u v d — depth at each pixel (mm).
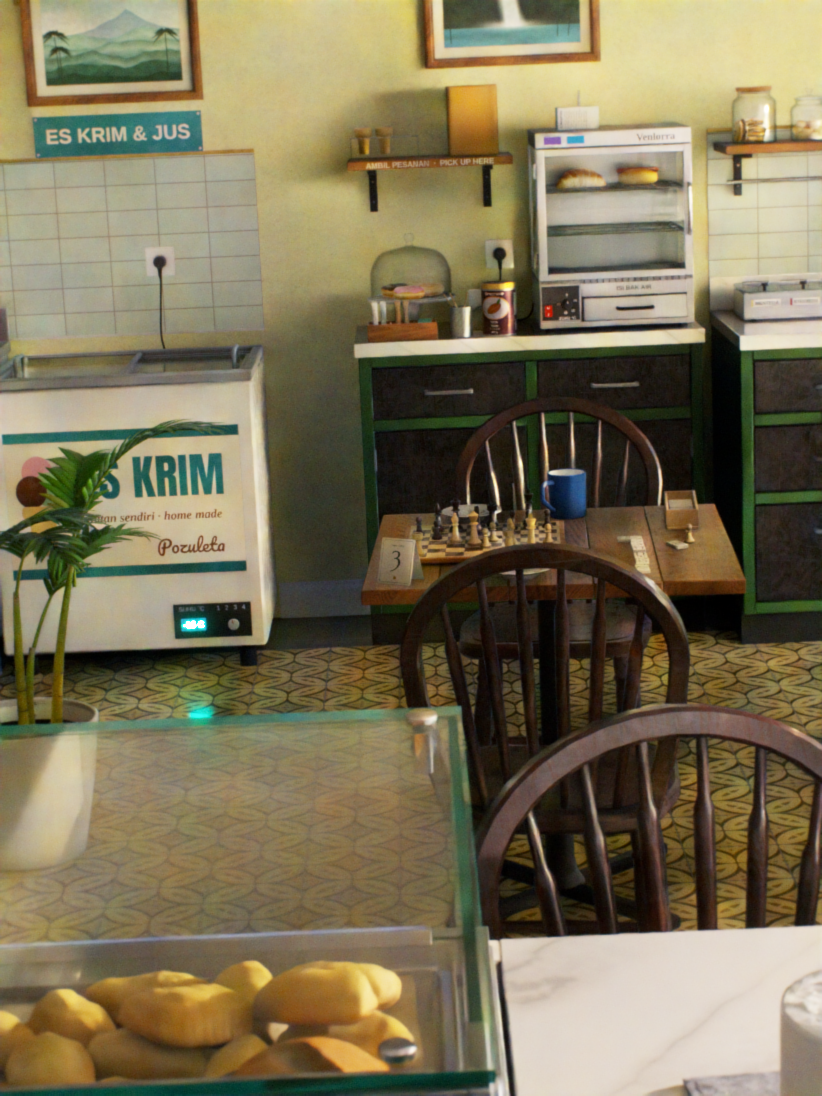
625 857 4794
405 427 6636
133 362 6704
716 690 6174
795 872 4814
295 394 7035
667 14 6803
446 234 6935
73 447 6446
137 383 6410
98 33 6794
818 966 2003
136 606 6546
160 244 6931
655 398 6624
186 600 6544
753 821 2515
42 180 6887
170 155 6872
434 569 4357
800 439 6450
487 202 6894
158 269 6900
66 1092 1267
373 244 6940
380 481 6668
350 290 6969
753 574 6532
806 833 5044
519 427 6638
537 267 6544
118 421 6432
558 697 3812
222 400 6422
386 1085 1268
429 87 6842
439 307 6982
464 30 6801
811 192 6915
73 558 4587
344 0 6786
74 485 5101
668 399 6625
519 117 6863
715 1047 1852
